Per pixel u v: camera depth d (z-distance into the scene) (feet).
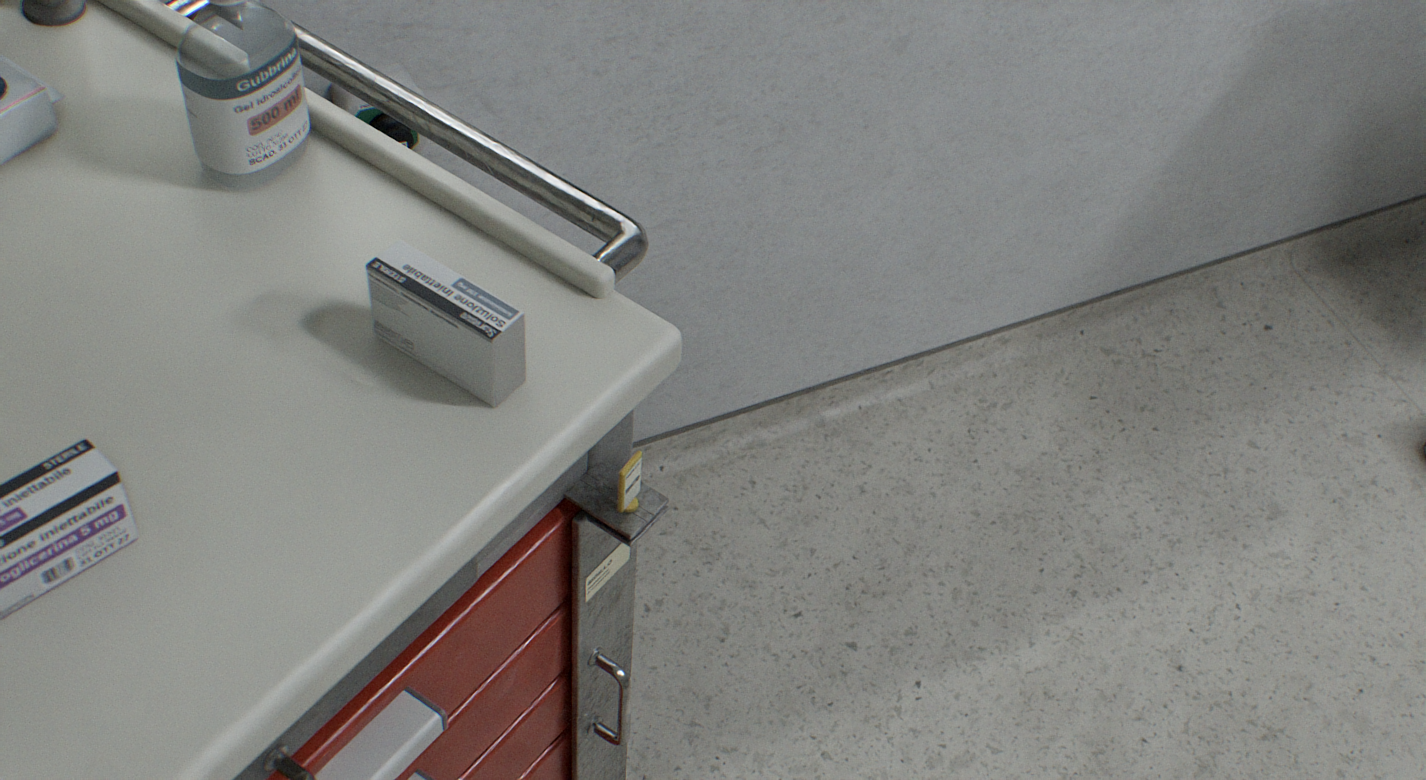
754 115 6.439
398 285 3.490
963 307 8.029
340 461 3.452
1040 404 8.288
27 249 3.675
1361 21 7.907
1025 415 8.230
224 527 3.317
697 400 7.555
